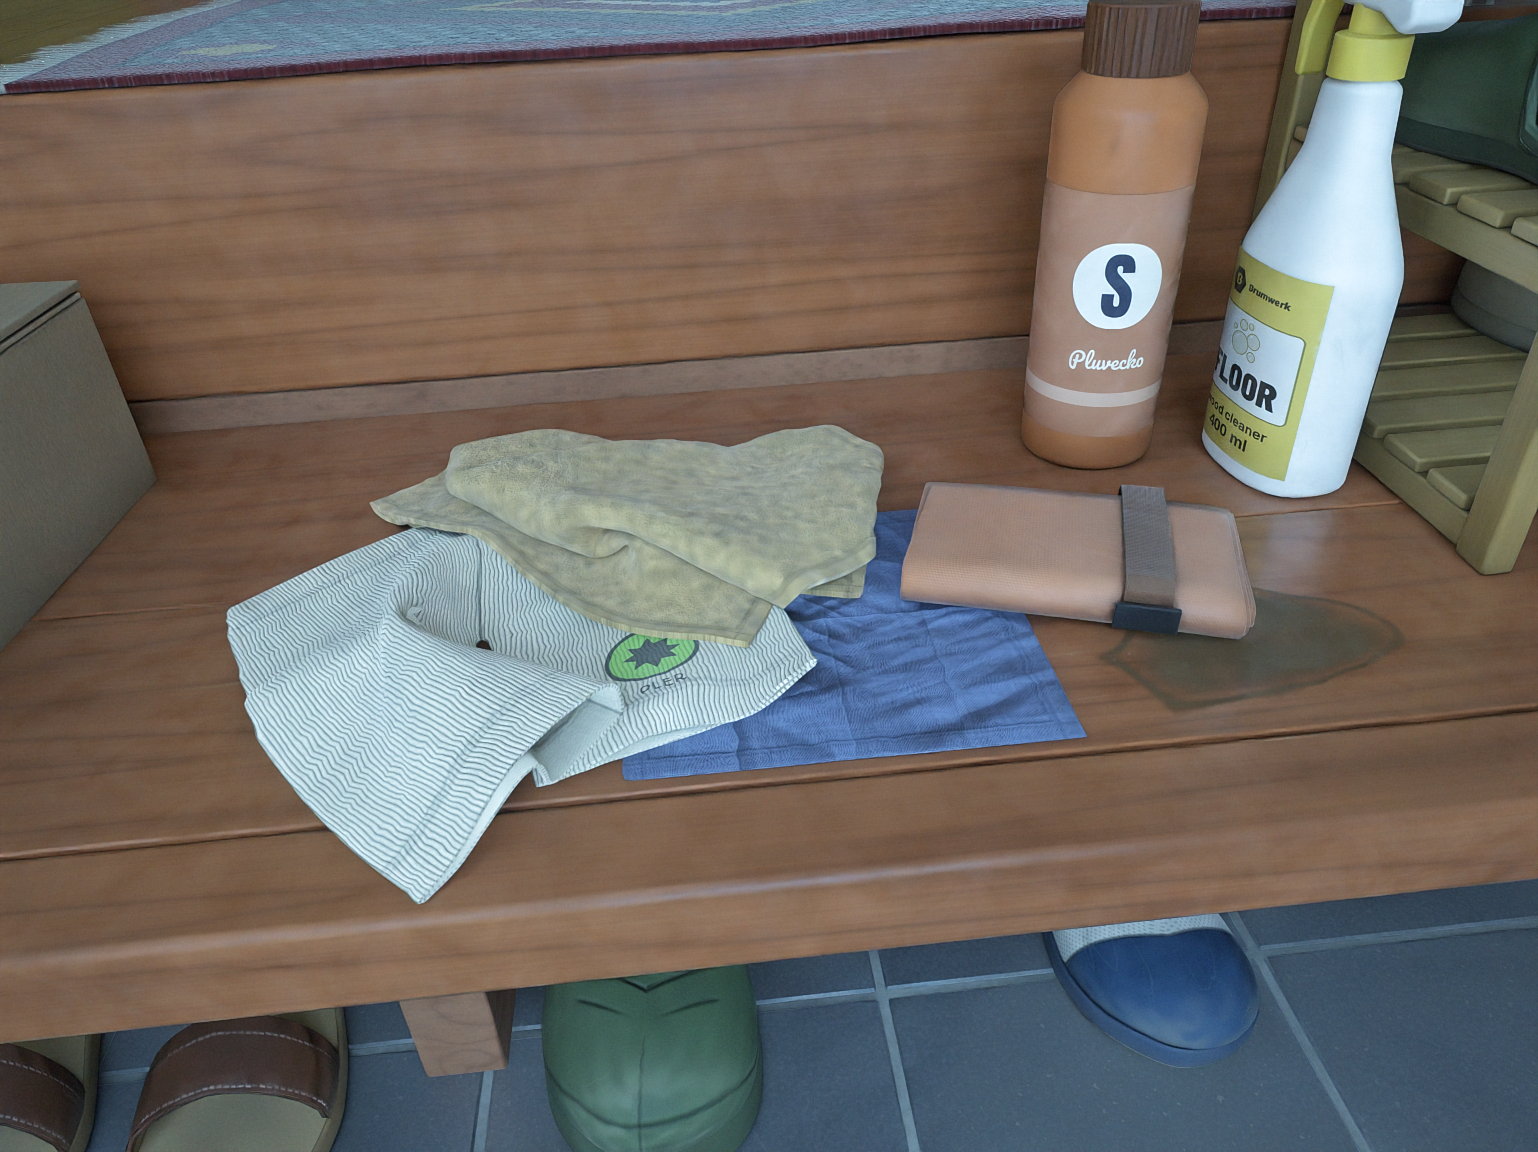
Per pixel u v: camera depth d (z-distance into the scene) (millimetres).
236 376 674
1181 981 514
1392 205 495
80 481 563
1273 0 648
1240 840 382
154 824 405
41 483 533
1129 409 576
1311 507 558
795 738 427
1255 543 532
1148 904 395
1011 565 477
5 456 508
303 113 596
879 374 715
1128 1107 504
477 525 533
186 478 636
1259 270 533
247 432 684
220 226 624
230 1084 481
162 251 629
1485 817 387
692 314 680
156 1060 495
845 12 681
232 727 449
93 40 720
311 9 812
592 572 521
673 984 486
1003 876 379
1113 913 396
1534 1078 508
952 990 561
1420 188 520
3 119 583
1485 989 547
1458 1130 489
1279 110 632
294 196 619
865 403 683
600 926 374
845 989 562
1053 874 381
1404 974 556
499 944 374
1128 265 531
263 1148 489
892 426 654
